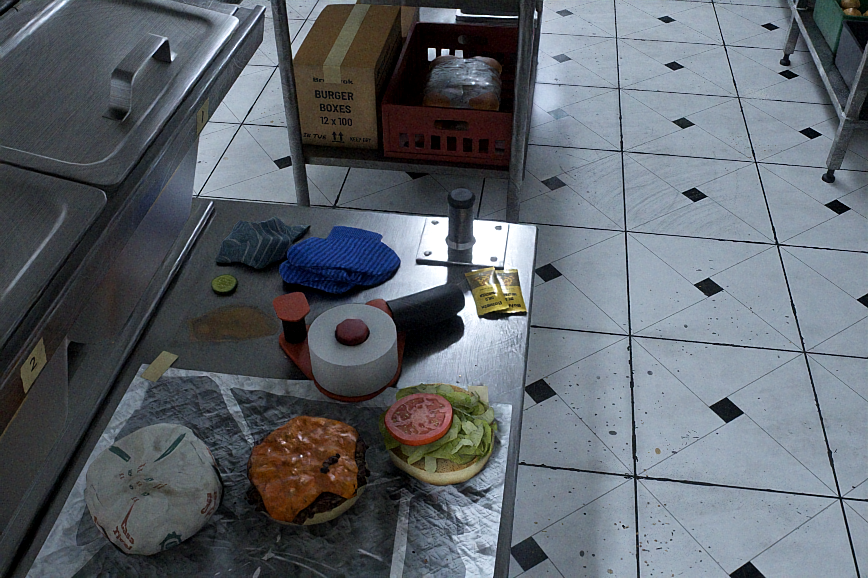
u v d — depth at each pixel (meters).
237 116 3.054
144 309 1.004
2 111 0.581
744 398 2.032
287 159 2.836
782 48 3.460
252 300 1.031
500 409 0.899
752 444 1.927
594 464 1.890
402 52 2.526
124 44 0.674
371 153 2.419
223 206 1.178
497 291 1.026
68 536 0.780
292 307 0.934
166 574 0.753
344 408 0.899
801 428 1.960
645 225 2.551
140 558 0.766
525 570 1.694
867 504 1.800
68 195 0.525
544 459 1.901
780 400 2.026
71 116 0.592
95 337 0.686
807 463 1.884
